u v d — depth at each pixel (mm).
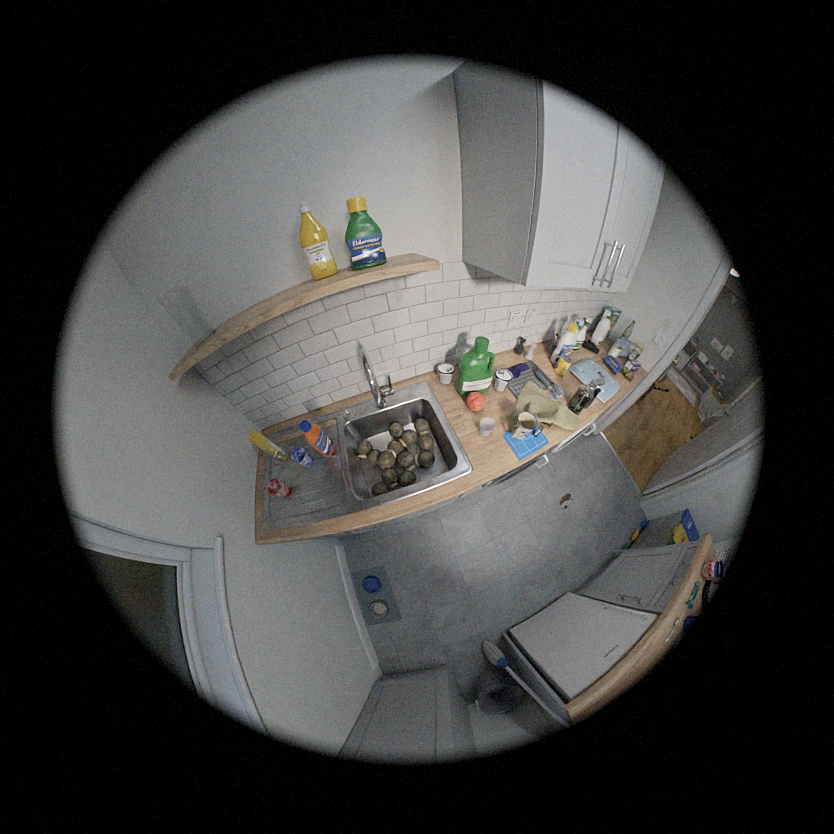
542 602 777
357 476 771
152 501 206
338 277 400
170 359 362
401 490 643
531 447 669
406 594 995
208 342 344
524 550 1062
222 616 206
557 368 872
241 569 398
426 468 853
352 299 578
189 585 231
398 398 899
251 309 417
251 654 186
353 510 610
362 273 382
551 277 363
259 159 143
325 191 288
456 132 193
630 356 866
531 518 1197
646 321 689
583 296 824
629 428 1423
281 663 236
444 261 561
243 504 572
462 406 832
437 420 822
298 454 724
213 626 173
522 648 491
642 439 1297
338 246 430
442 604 923
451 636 755
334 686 289
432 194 363
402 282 584
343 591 919
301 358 681
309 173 231
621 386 773
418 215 413
